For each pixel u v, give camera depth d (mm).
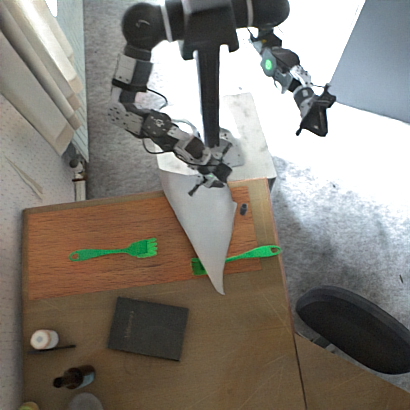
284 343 1179
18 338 1216
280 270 1241
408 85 1903
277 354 1170
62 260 1262
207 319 1203
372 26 1656
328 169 2105
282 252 1984
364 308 1065
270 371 1157
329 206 2047
